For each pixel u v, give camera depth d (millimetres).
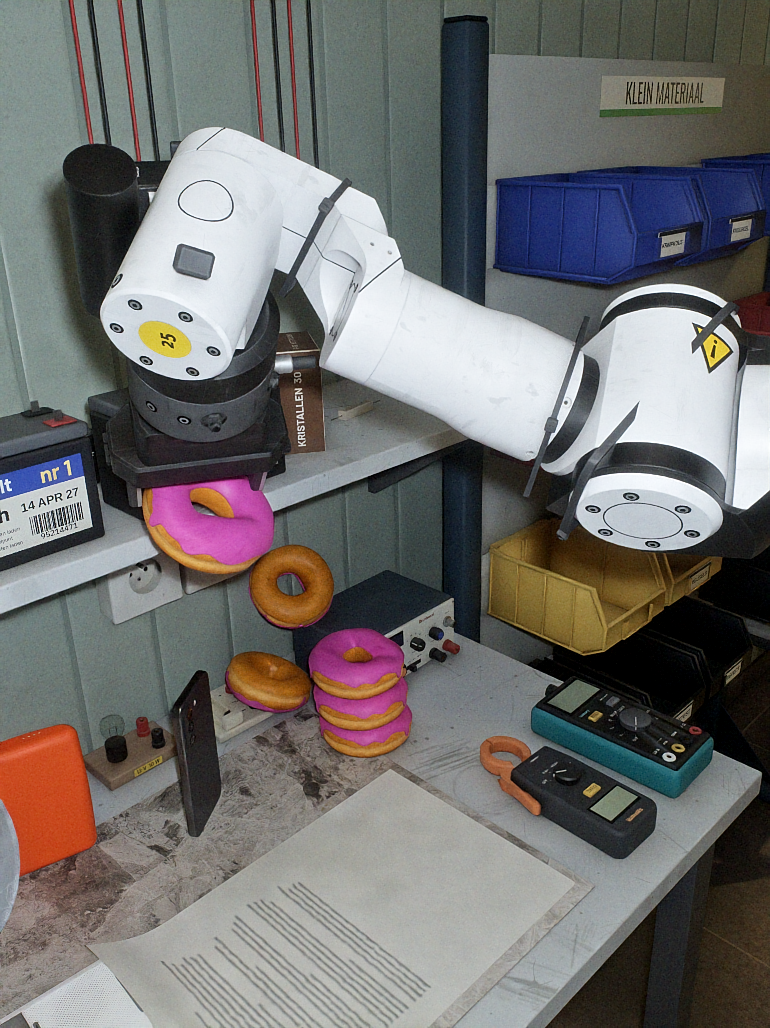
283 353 846
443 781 956
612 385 483
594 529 499
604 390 486
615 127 1250
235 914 800
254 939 775
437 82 1128
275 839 883
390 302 463
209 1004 715
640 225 1122
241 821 908
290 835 888
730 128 1469
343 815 910
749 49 1636
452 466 1195
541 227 1058
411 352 469
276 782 960
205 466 618
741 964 1679
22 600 658
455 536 1230
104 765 974
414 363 472
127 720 1045
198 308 419
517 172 1130
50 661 955
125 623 1009
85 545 706
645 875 831
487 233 1098
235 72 930
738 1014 1586
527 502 1336
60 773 830
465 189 1051
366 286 461
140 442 582
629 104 1258
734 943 1721
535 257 1076
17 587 653
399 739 995
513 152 1115
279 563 1099
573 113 1178
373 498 1241
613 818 852
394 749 1007
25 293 838
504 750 983
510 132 1102
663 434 455
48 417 695
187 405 522
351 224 472
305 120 1005
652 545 498
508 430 492
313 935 777
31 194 819
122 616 960
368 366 475
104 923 796
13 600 653
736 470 474
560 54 1277
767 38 1672
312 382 861
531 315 1226
